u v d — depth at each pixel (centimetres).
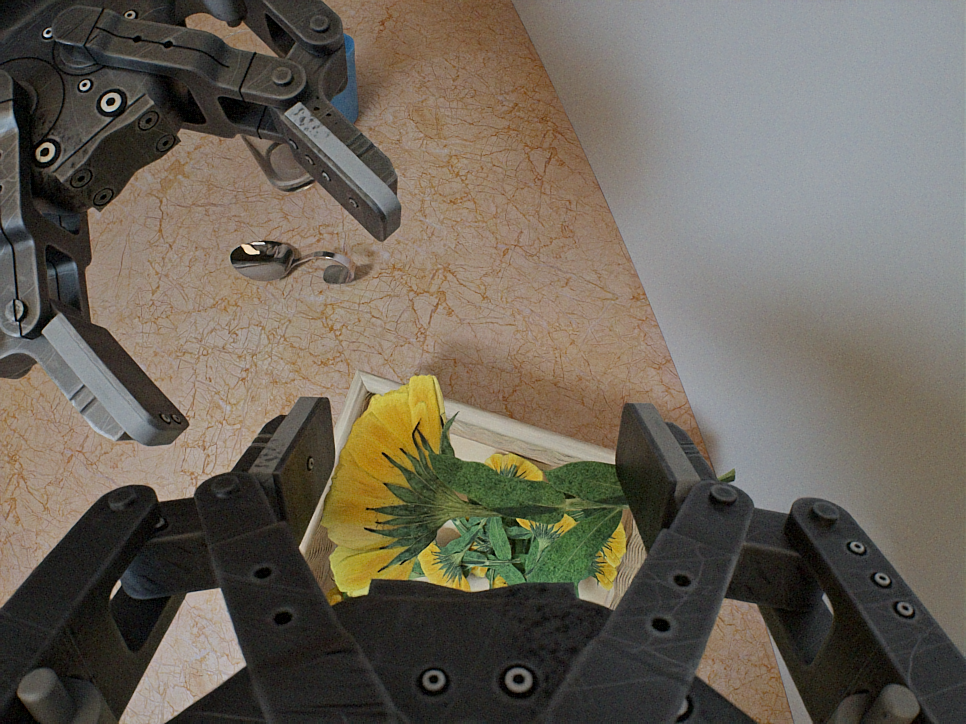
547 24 55.5
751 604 43.7
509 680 5.9
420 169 55.9
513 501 13.1
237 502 8.9
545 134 57.6
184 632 42.0
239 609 6.1
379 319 50.8
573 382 49.4
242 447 47.0
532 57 61.1
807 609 8.7
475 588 43.4
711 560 7.1
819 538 8.0
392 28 62.2
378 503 12.3
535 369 49.7
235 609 6.1
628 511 45.4
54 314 11.2
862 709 5.7
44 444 46.4
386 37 61.7
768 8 25.2
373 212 12.6
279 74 12.2
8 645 5.6
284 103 12.5
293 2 12.7
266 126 14.1
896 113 20.0
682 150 38.5
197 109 14.3
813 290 29.0
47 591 6.6
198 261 52.3
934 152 18.7
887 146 21.1
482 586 43.5
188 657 41.4
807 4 22.6
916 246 21.1
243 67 12.2
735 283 36.8
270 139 14.4
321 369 49.3
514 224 54.2
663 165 41.8
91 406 11.1
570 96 55.9
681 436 12.2
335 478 12.5
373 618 6.8
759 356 36.2
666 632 5.9
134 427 10.9
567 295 52.0
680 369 49.0
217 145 56.6
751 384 38.0
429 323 50.8
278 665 5.3
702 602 6.3
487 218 54.3
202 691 40.6
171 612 9.0
